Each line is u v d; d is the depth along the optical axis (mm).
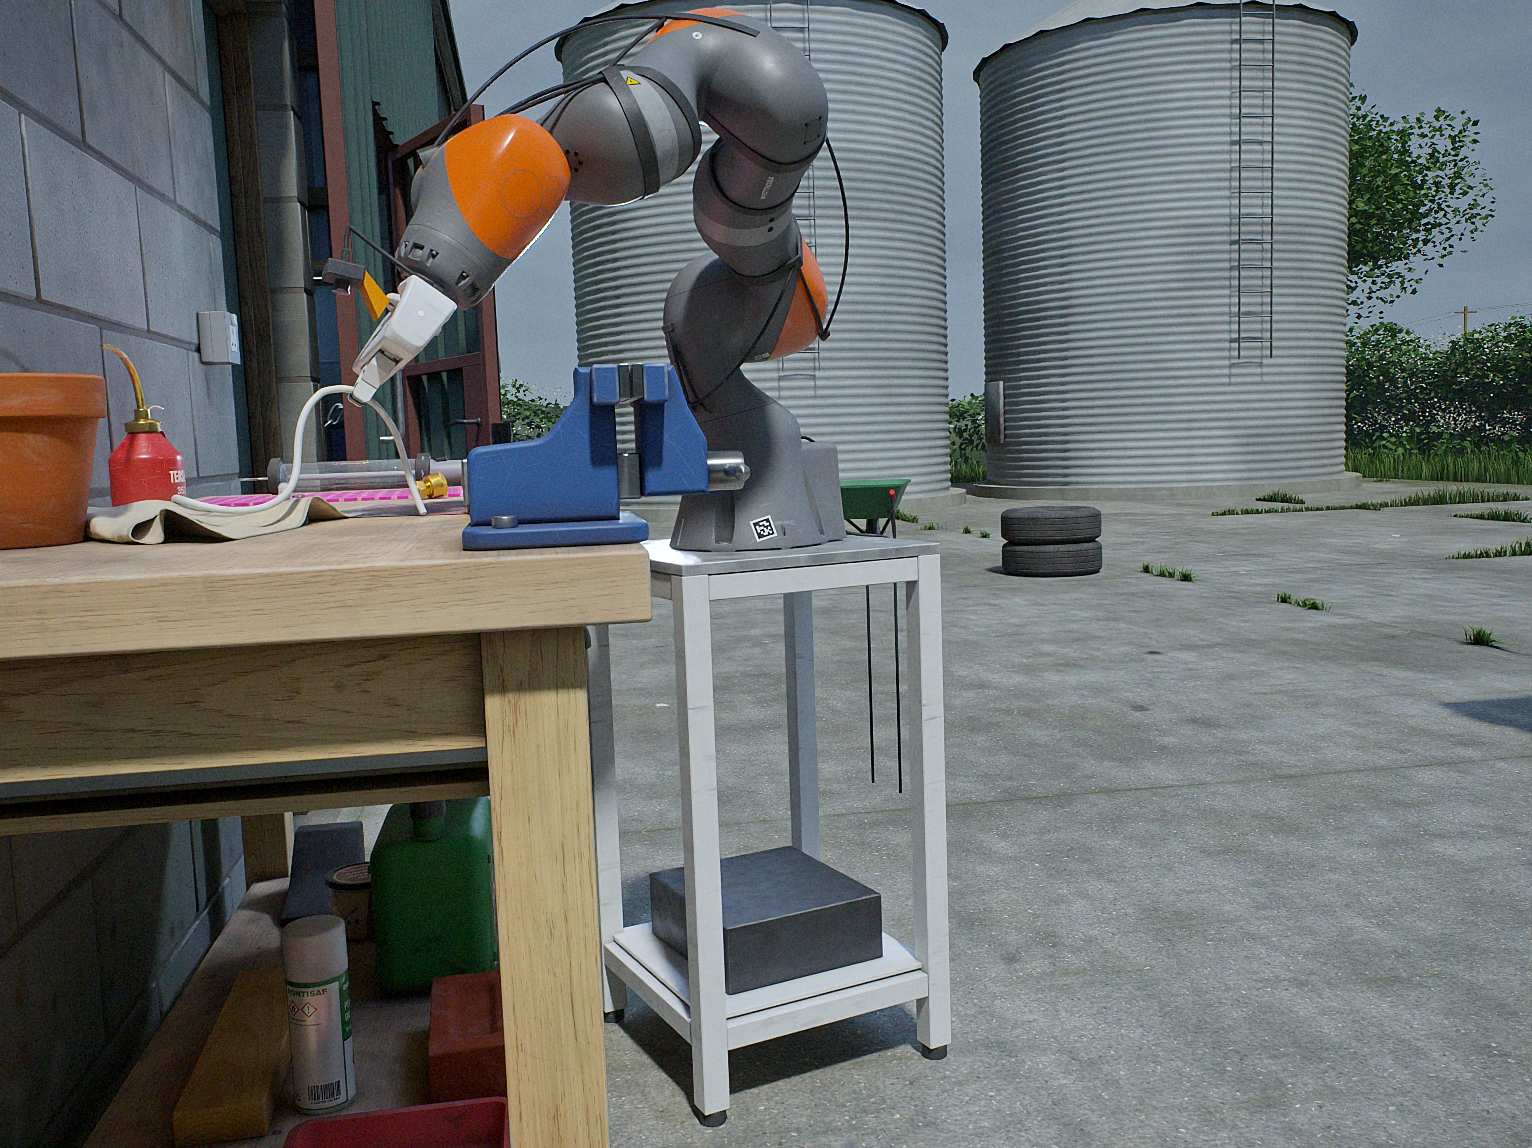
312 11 9242
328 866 2108
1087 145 15849
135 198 1976
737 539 1933
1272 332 15542
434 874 1712
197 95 2406
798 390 14639
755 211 1732
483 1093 1444
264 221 3386
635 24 14537
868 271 14798
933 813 1991
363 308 3522
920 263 15394
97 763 900
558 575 883
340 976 1443
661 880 2137
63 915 1537
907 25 14967
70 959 1551
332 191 3416
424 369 4687
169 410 2097
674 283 1971
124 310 1891
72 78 1730
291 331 3433
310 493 2095
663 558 1867
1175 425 15812
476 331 4379
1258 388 15781
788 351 2007
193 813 959
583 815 937
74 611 834
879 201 14824
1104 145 15753
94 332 1759
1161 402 15809
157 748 906
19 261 1512
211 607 847
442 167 1375
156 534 1127
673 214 14585
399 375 3634
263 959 1880
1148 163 15554
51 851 1513
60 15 1699
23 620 829
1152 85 15459
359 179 3498
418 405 4898
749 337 1952
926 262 15506
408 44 5440
